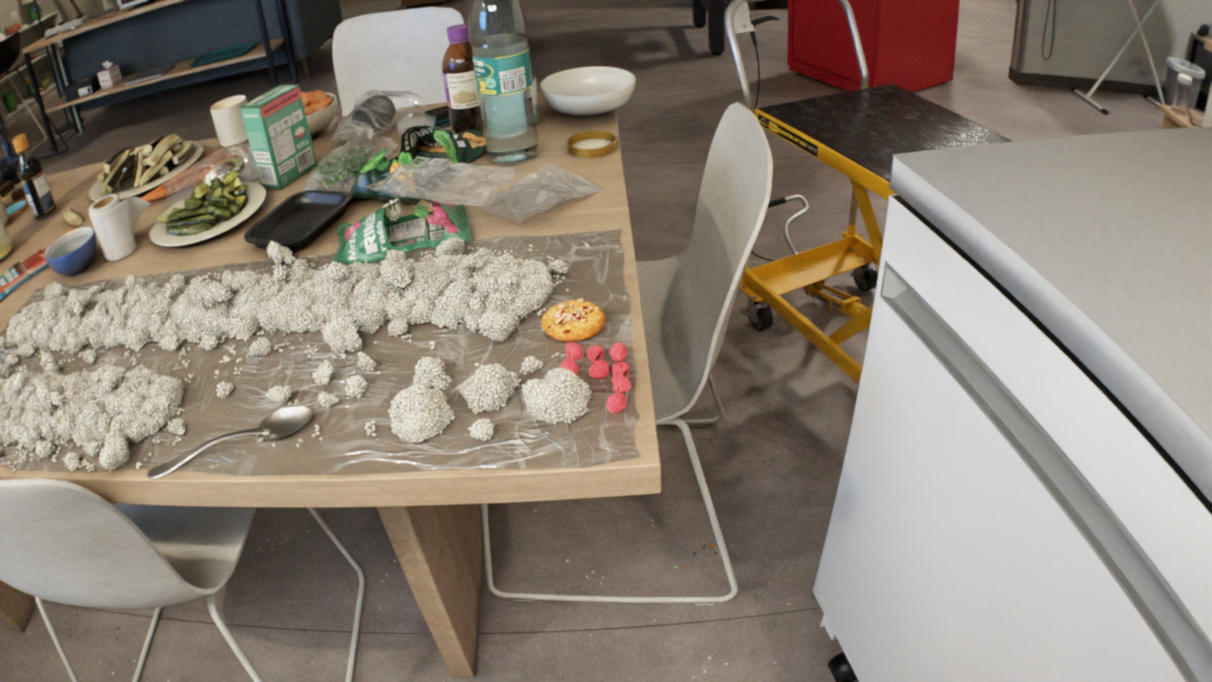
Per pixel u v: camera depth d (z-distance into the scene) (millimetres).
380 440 728
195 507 1071
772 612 1367
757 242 2445
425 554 1071
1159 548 441
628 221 1041
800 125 1607
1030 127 3207
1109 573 501
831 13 3397
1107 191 667
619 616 1392
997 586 671
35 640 1310
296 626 1392
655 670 1290
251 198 1190
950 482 744
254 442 734
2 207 1295
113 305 927
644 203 2708
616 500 1631
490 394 744
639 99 3591
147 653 1316
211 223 1132
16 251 1198
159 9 4098
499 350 831
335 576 1496
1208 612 386
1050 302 547
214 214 1133
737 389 1888
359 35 2153
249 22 4230
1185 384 430
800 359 1961
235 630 1378
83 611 1391
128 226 1098
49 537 696
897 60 3362
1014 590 641
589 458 693
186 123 4153
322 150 1367
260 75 4802
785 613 1362
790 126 1606
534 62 4234
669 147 3097
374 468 698
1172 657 421
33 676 1231
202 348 876
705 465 1693
